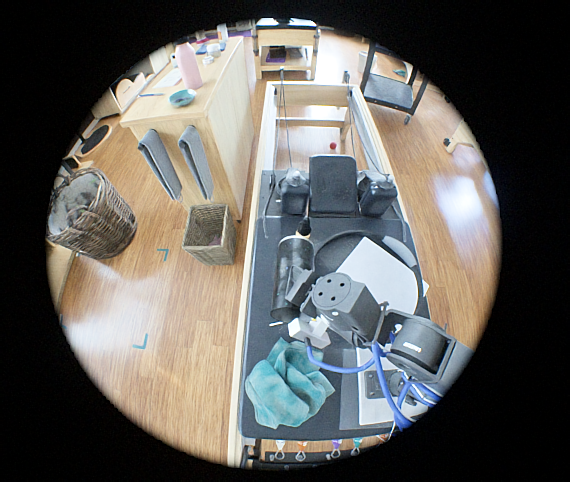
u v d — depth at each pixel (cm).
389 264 66.1
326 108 192.6
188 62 58.9
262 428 47.7
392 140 169.3
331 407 49.3
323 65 243.6
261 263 68.3
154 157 69.2
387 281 63.6
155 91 71.0
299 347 55.2
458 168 154.4
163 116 62.0
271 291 63.9
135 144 180.3
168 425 85.2
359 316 22.8
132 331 106.4
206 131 70.0
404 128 177.8
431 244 123.9
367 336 24.2
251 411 49.7
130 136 187.4
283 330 58.7
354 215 78.0
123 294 116.1
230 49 88.5
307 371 52.0
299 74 230.1
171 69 81.2
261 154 98.9
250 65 248.4
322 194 76.1
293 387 47.2
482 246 121.5
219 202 110.0
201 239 116.9
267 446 81.4
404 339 22.2
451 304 106.5
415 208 136.5
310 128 177.8
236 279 118.5
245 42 304.2
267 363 52.1
